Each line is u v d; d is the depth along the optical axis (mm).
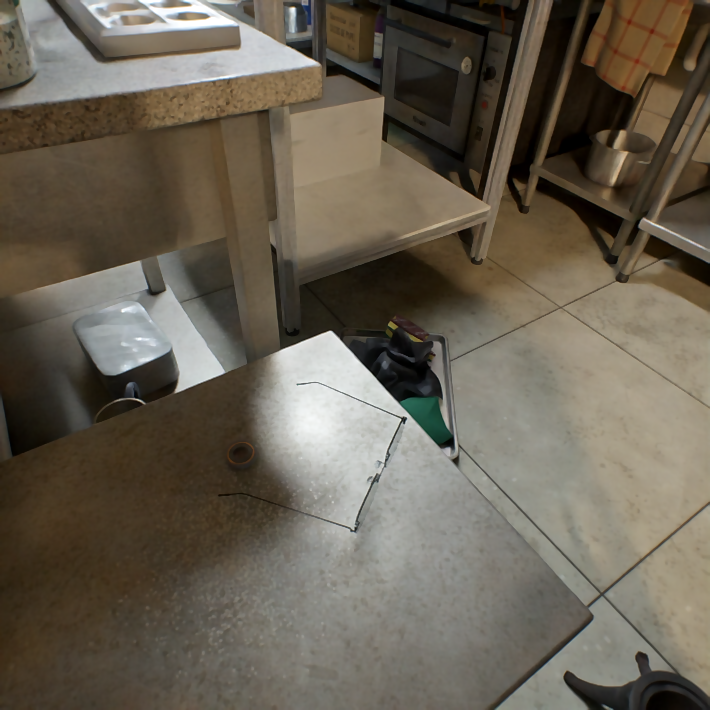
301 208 1618
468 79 1861
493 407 1356
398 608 412
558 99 1812
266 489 484
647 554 1084
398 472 503
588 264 1861
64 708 360
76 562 431
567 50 1719
